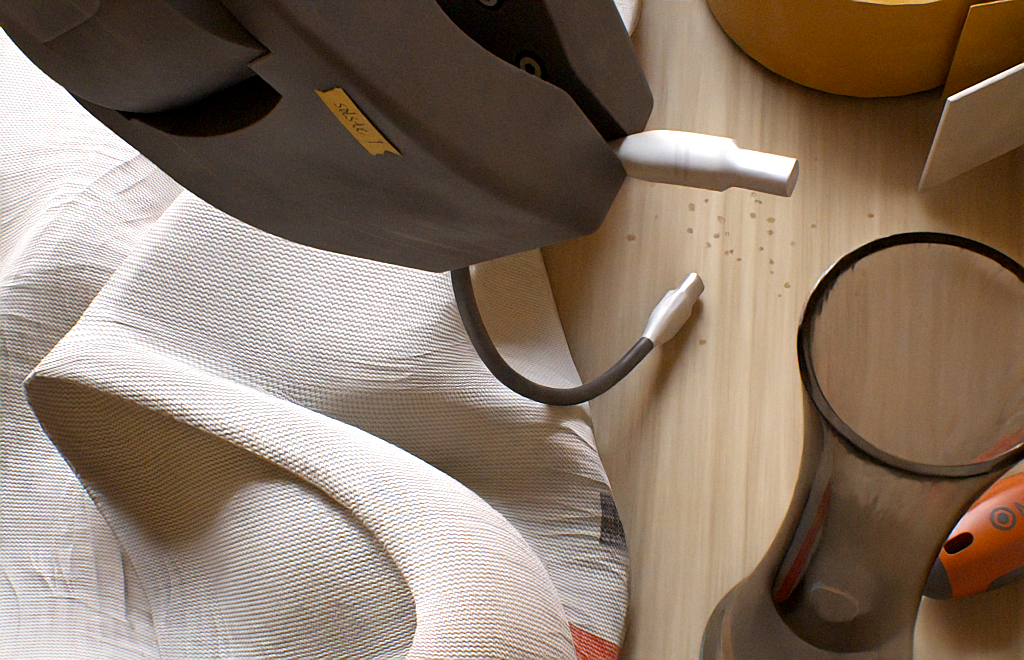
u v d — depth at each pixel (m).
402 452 0.502
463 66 0.359
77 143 0.555
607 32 0.390
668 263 0.598
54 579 0.522
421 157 0.358
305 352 0.520
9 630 0.517
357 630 0.488
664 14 0.644
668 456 0.567
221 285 0.522
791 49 0.612
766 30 0.613
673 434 0.571
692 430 0.571
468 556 0.478
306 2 0.338
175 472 0.515
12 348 0.536
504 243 0.401
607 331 0.587
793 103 0.626
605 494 0.533
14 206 0.553
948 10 0.585
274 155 0.379
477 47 0.362
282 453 0.495
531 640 0.470
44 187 0.548
